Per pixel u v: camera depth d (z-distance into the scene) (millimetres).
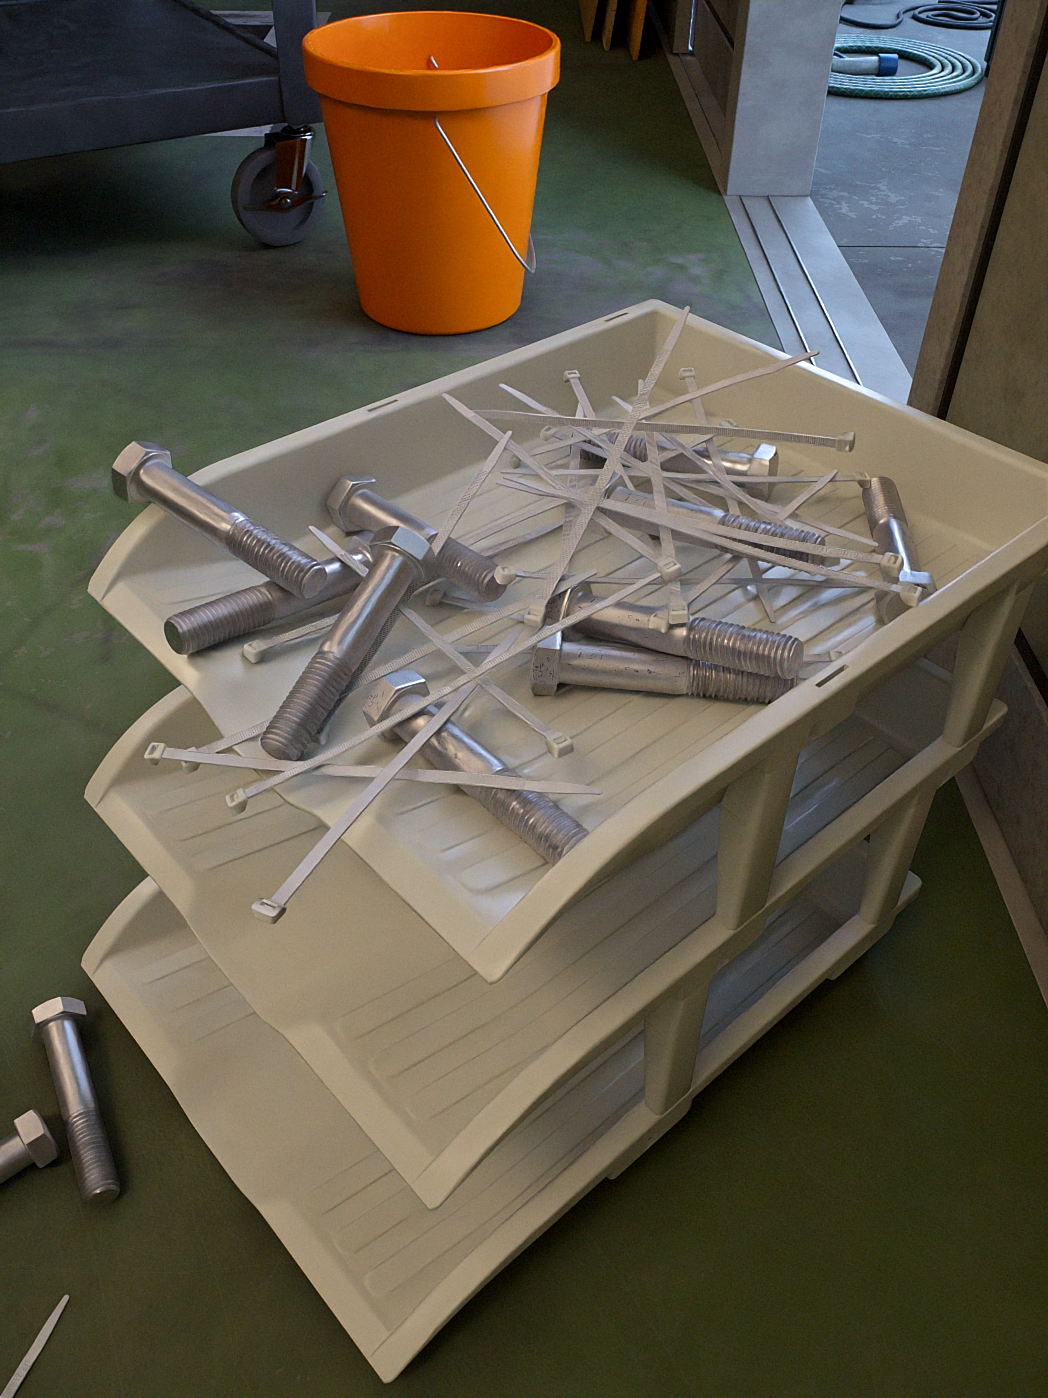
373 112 1140
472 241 1233
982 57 2293
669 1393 508
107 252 1483
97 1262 547
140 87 1345
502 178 1202
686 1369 515
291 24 1342
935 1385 512
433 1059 485
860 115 1984
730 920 488
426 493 624
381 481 608
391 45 1296
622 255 1498
